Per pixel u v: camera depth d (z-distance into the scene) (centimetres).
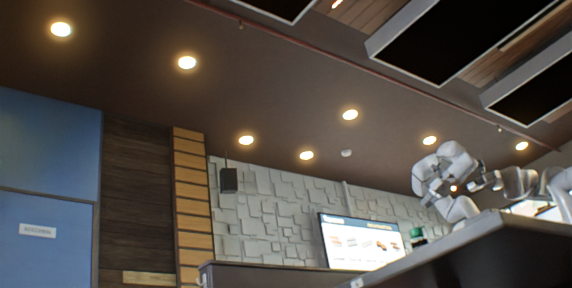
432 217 710.1
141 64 387.0
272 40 386.3
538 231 124.3
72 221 361.8
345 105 479.6
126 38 360.1
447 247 125.4
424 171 217.2
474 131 566.0
